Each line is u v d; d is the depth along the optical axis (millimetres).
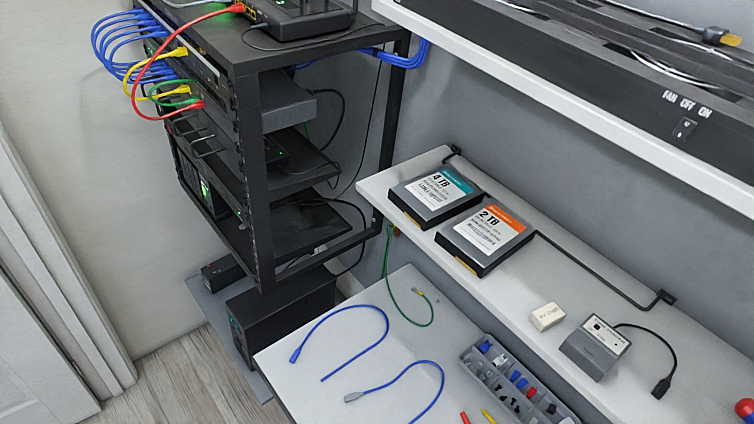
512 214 778
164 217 1521
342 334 1062
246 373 1481
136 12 949
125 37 1127
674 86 399
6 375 1334
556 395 994
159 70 951
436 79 911
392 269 1345
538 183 814
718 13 524
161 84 822
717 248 622
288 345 1026
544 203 821
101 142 1239
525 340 638
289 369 985
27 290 1245
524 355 1026
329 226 1257
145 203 1442
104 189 1325
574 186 759
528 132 789
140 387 1762
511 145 828
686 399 586
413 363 1021
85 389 1553
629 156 668
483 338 1078
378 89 1069
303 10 791
